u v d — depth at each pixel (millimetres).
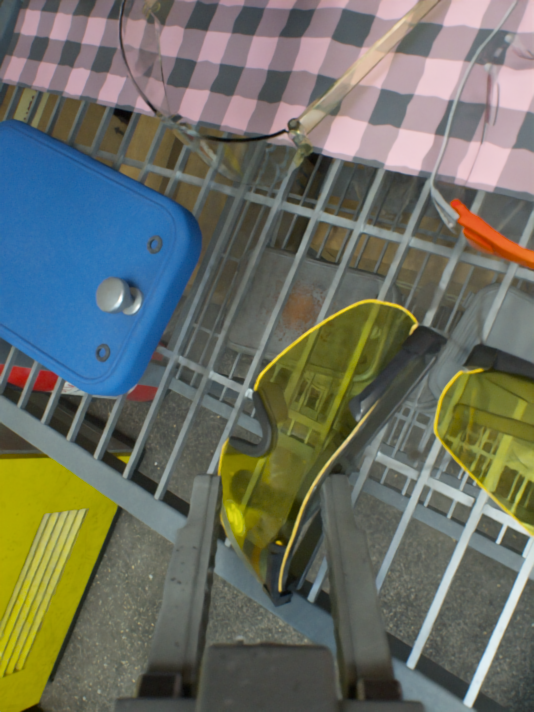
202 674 135
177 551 211
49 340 350
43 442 363
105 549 1395
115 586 1365
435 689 240
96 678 1350
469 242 223
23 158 388
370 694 161
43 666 1271
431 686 241
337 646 186
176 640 178
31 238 372
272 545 237
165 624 183
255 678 133
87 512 1207
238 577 288
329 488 243
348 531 219
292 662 137
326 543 229
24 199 381
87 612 1391
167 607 189
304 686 131
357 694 164
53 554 1179
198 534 218
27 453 1043
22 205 381
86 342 336
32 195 378
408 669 246
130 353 321
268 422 239
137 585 1338
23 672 1221
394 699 159
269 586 249
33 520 1085
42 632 1226
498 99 241
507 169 257
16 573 1098
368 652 173
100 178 351
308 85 304
